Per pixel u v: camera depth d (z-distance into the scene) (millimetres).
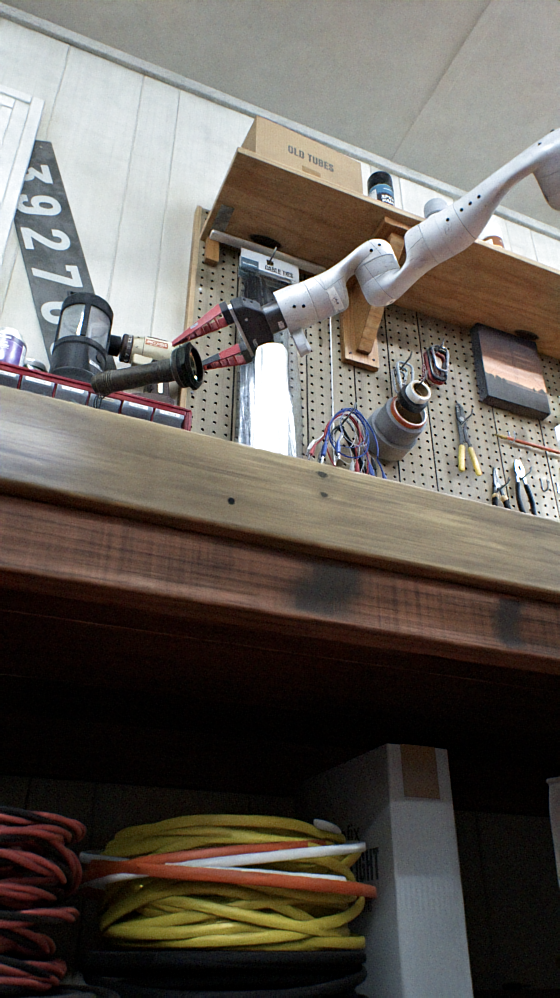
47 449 609
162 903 728
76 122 1905
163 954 691
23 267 1619
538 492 1900
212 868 707
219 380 1654
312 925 733
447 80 2155
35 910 560
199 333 1234
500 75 2148
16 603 787
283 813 1286
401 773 898
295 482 695
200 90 2151
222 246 1859
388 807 877
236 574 644
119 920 770
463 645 707
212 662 947
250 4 1989
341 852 763
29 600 780
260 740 1289
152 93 2086
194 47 2084
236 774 1245
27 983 538
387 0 1979
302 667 963
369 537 699
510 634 734
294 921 723
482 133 2301
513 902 1377
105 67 2057
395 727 1222
